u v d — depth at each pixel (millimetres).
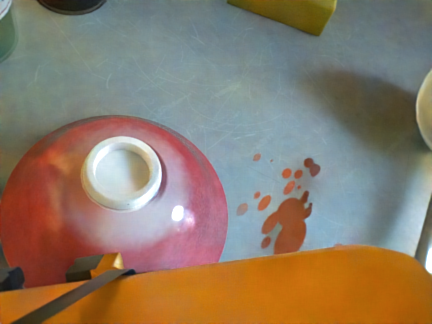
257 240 346
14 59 374
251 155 377
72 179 280
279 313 88
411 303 84
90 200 276
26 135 348
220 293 99
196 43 417
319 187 376
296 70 426
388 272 98
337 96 421
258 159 377
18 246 297
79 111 365
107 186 279
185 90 393
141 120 321
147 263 282
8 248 303
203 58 411
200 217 304
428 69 458
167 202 286
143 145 287
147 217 279
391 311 83
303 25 442
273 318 87
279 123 396
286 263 110
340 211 370
